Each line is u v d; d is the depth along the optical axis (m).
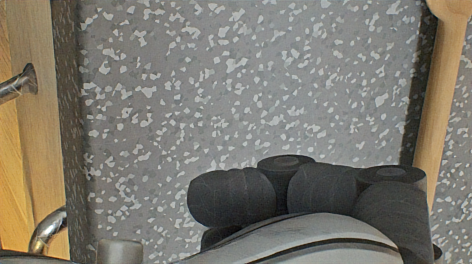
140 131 0.368
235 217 0.188
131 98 0.359
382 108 0.414
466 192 0.464
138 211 0.386
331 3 0.375
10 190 0.817
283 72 0.382
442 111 0.410
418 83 0.416
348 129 0.412
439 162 0.427
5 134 0.782
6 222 0.879
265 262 0.126
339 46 0.387
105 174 0.371
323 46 0.384
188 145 0.380
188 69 0.363
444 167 0.449
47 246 0.512
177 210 0.395
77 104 0.357
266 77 0.380
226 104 0.378
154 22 0.347
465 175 0.458
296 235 0.131
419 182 0.173
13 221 0.837
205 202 0.186
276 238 0.130
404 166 0.181
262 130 0.392
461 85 0.427
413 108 0.422
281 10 0.367
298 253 0.128
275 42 0.373
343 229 0.133
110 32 0.341
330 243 0.130
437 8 0.384
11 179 0.800
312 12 0.373
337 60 0.391
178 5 0.347
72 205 0.402
